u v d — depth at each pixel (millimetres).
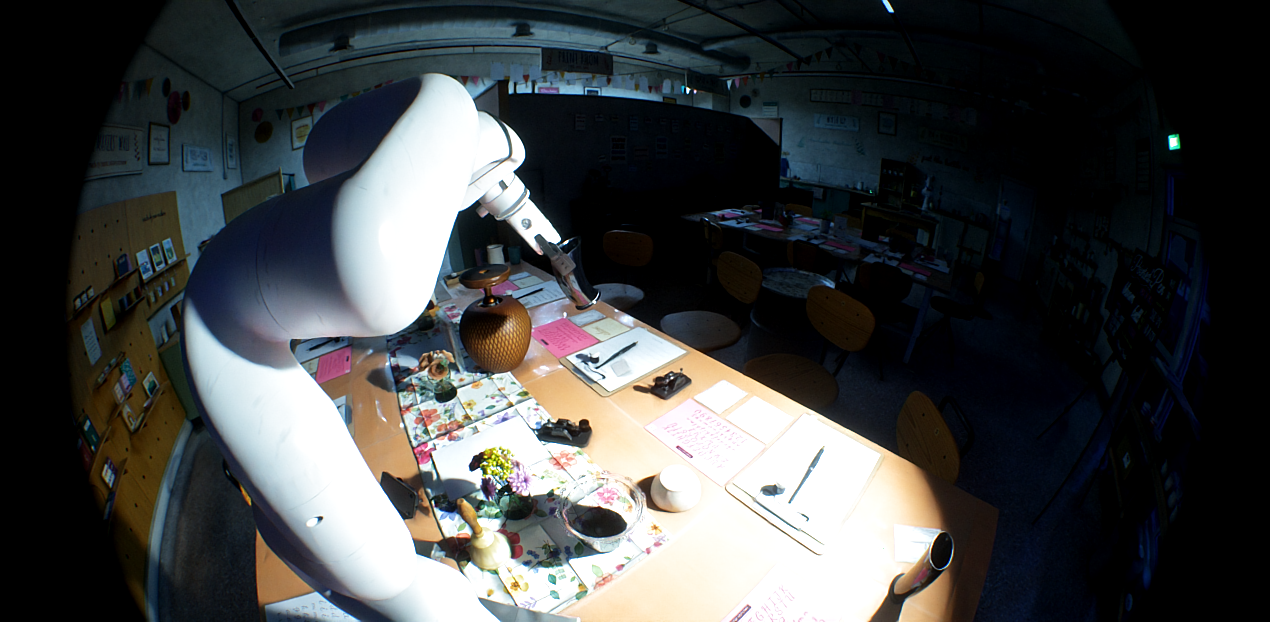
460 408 881
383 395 909
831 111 6733
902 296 1894
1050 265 3173
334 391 903
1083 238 2310
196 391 72
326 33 1889
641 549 547
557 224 4093
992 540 394
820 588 440
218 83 1397
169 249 1117
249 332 112
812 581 456
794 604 423
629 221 4589
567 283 694
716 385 976
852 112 6347
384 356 1109
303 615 282
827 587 439
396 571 163
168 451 770
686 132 5340
